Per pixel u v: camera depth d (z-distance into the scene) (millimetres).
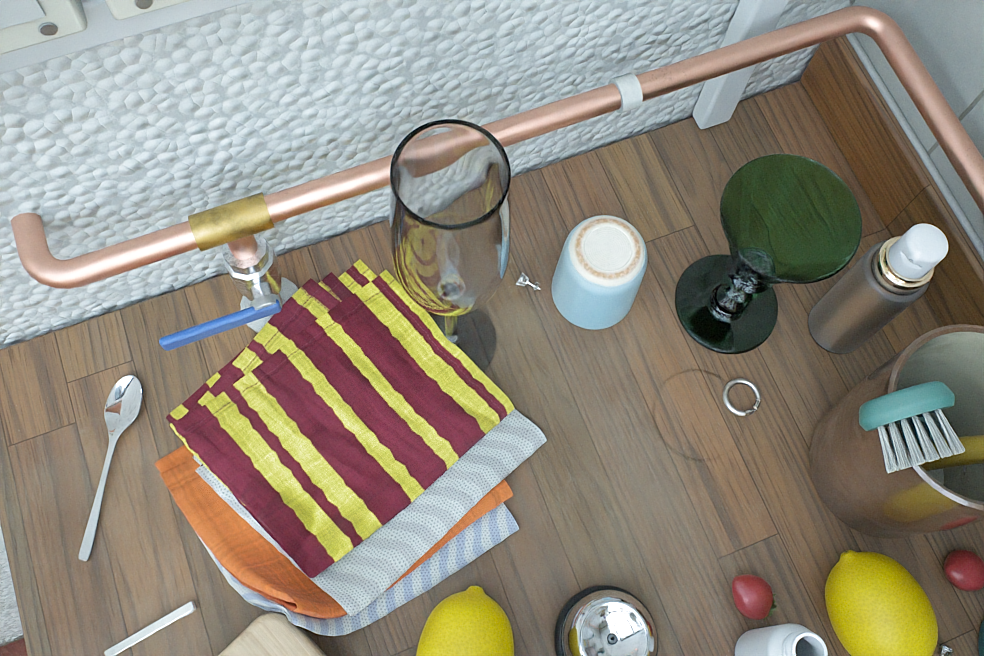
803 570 561
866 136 629
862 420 418
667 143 661
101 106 435
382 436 561
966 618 555
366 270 615
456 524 547
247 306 601
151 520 557
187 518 543
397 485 548
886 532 542
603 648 513
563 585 553
